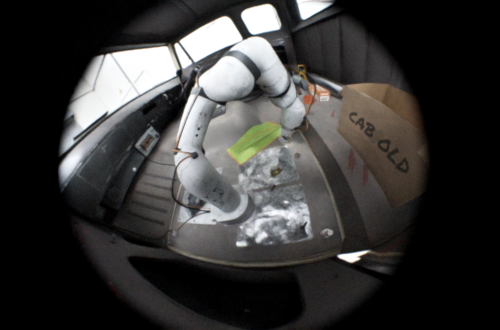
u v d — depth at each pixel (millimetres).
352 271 80
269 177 439
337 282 73
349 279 65
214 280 292
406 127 72
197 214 438
